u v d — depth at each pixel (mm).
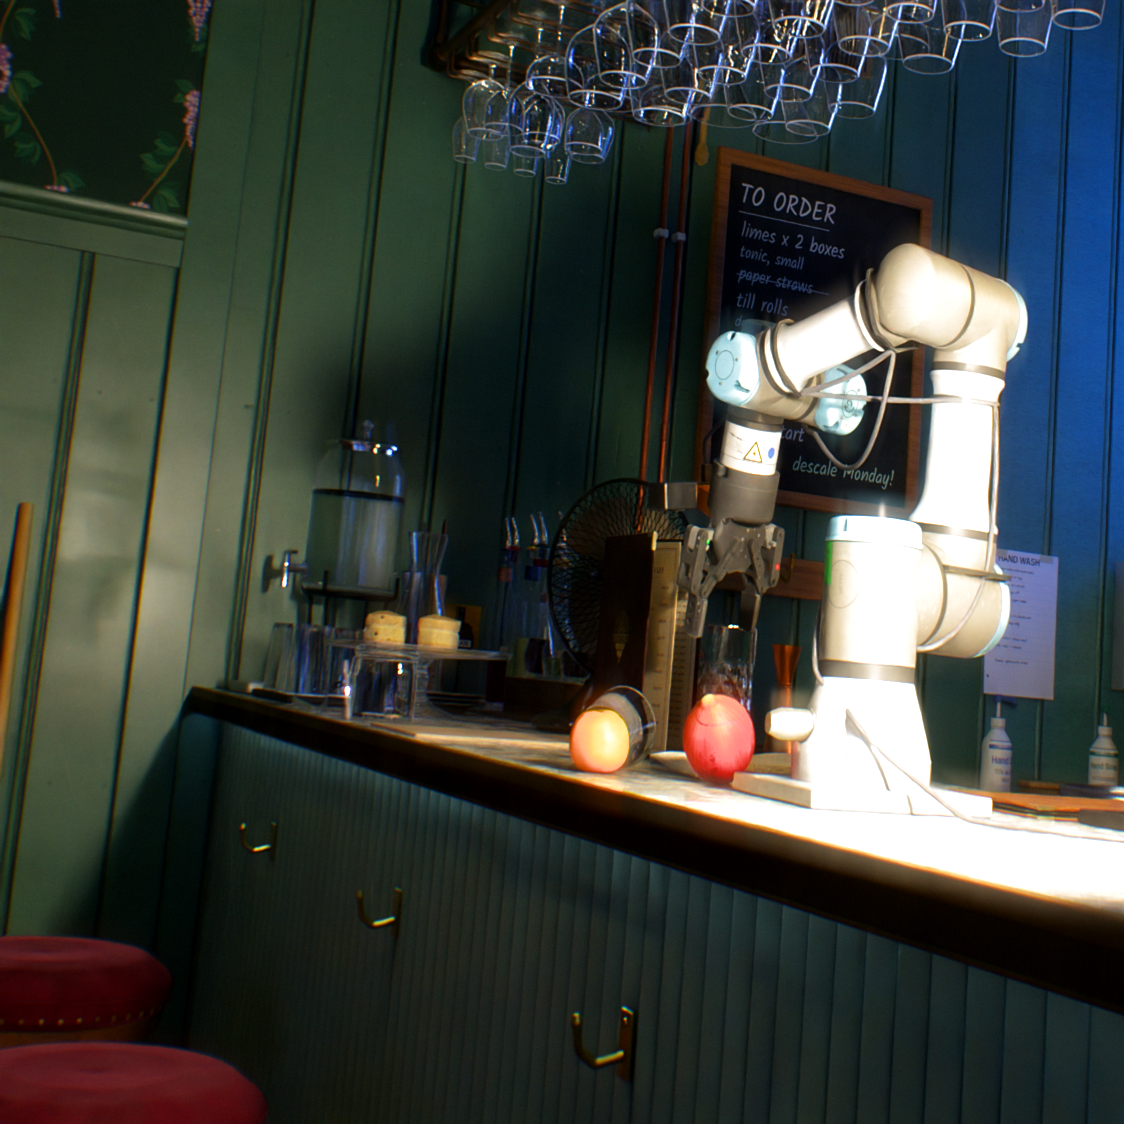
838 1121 1196
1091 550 4325
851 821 1359
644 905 1525
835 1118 1199
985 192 4280
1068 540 4293
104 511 3206
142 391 3261
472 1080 1849
